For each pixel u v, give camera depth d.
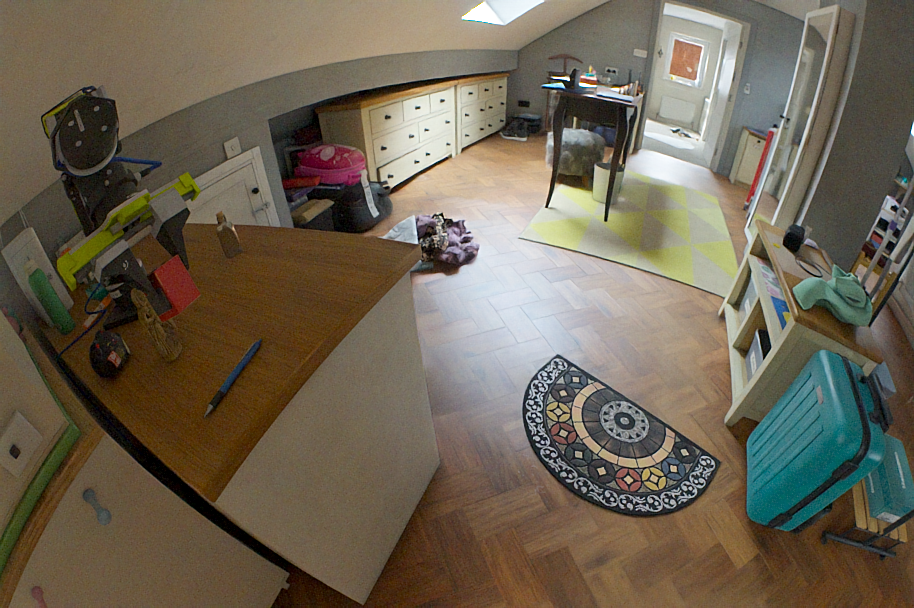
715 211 2.698
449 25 1.802
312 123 2.243
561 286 1.822
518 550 1.047
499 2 2.095
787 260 1.099
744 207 2.831
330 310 0.529
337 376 0.567
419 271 1.885
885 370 1.129
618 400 1.378
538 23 2.585
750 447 1.164
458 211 2.352
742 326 1.377
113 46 0.347
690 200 2.789
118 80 0.482
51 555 0.272
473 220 2.264
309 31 1.033
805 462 0.794
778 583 0.936
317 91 1.505
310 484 0.575
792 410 0.927
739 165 3.198
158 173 0.972
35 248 0.438
